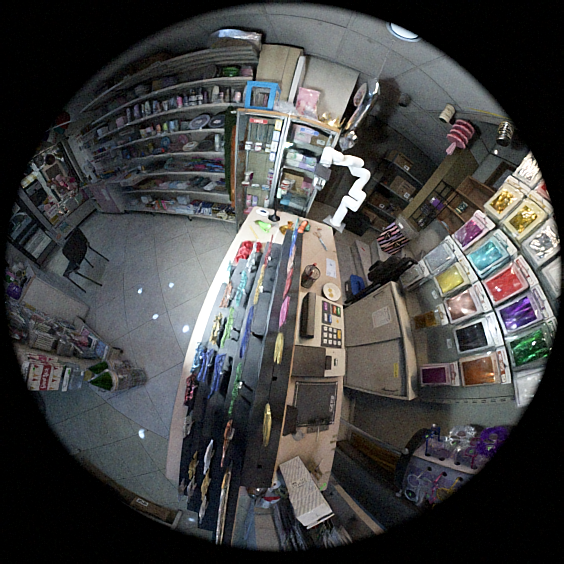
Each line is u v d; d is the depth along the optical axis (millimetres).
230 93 682
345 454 580
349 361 1180
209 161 1452
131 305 1067
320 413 372
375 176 2357
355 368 1057
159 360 907
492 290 204
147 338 970
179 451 179
